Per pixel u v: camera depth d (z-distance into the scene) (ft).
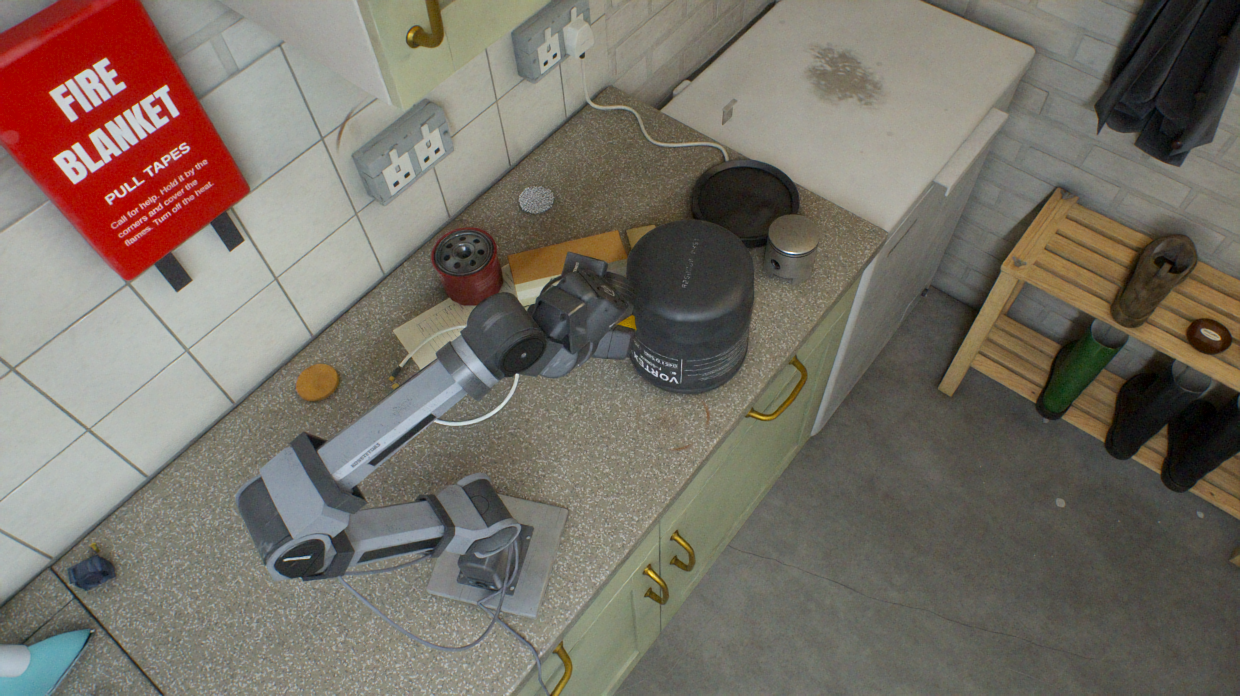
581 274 2.711
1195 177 5.748
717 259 3.802
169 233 3.259
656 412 4.141
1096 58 5.623
